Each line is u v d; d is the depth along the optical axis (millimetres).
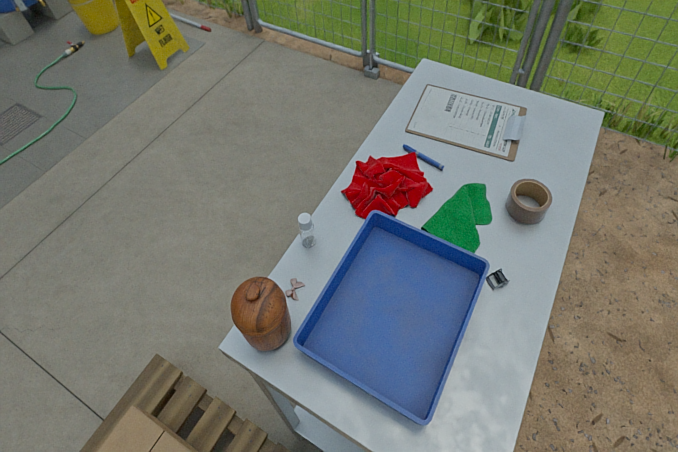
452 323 849
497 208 1017
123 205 2212
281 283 922
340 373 754
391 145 1158
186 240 2064
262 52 2992
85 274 1973
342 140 2432
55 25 3323
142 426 1272
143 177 2324
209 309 1843
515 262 929
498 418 746
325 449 1325
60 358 1741
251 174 2304
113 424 1441
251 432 1408
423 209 1025
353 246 915
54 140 2527
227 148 2432
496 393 771
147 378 1527
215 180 2289
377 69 2734
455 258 919
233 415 1451
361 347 828
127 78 2867
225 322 1804
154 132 2539
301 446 1514
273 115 2586
